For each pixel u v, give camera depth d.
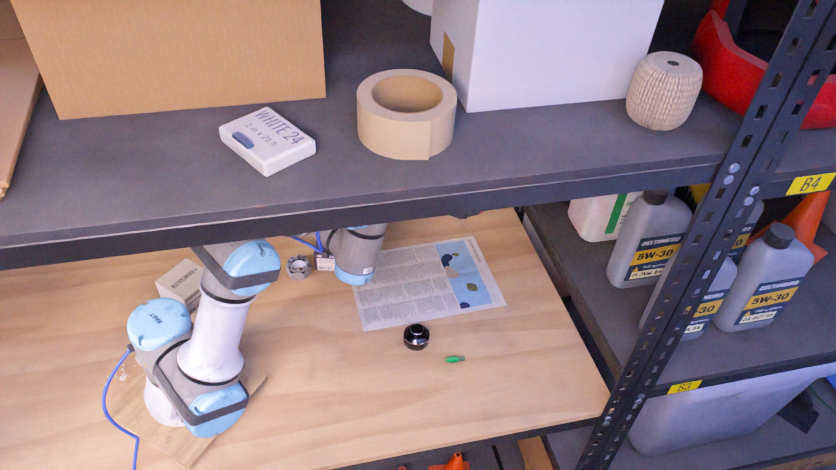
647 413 1.381
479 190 0.664
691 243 0.809
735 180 0.742
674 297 0.889
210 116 0.720
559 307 1.272
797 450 1.505
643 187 0.720
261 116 0.688
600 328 1.162
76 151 0.662
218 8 0.657
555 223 1.365
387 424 1.067
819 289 1.255
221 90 0.721
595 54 0.732
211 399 0.855
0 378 1.100
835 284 1.267
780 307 1.136
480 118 0.740
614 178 0.698
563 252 1.301
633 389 1.064
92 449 1.013
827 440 1.528
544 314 1.257
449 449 1.068
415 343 1.164
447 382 1.132
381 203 0.646
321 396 1.101
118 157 0.658
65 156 0.655
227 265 0.757
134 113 0.717
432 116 0.652
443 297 1.277
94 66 0.669
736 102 0.833
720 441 1.514
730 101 0.840
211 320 0.816
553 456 1.478
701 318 1.099
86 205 0.602
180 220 0.602
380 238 0.929
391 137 0.659
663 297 0.883
